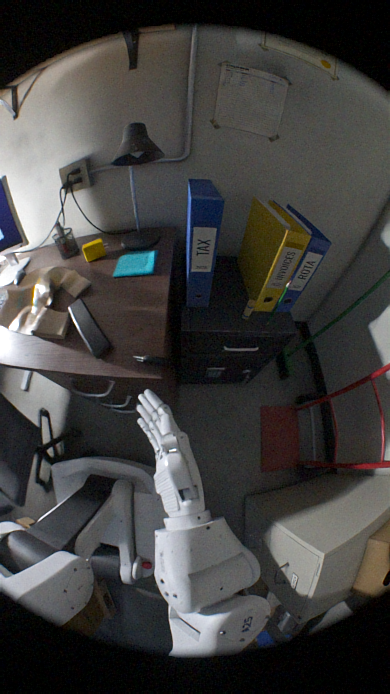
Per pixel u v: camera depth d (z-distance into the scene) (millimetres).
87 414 943
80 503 306
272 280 492
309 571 129
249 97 178
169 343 633
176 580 58
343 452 707
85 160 333
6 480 316
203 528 112
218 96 189
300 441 912
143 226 648
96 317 407
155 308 427
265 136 308
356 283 718
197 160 417
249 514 640
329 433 874
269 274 473
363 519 186
